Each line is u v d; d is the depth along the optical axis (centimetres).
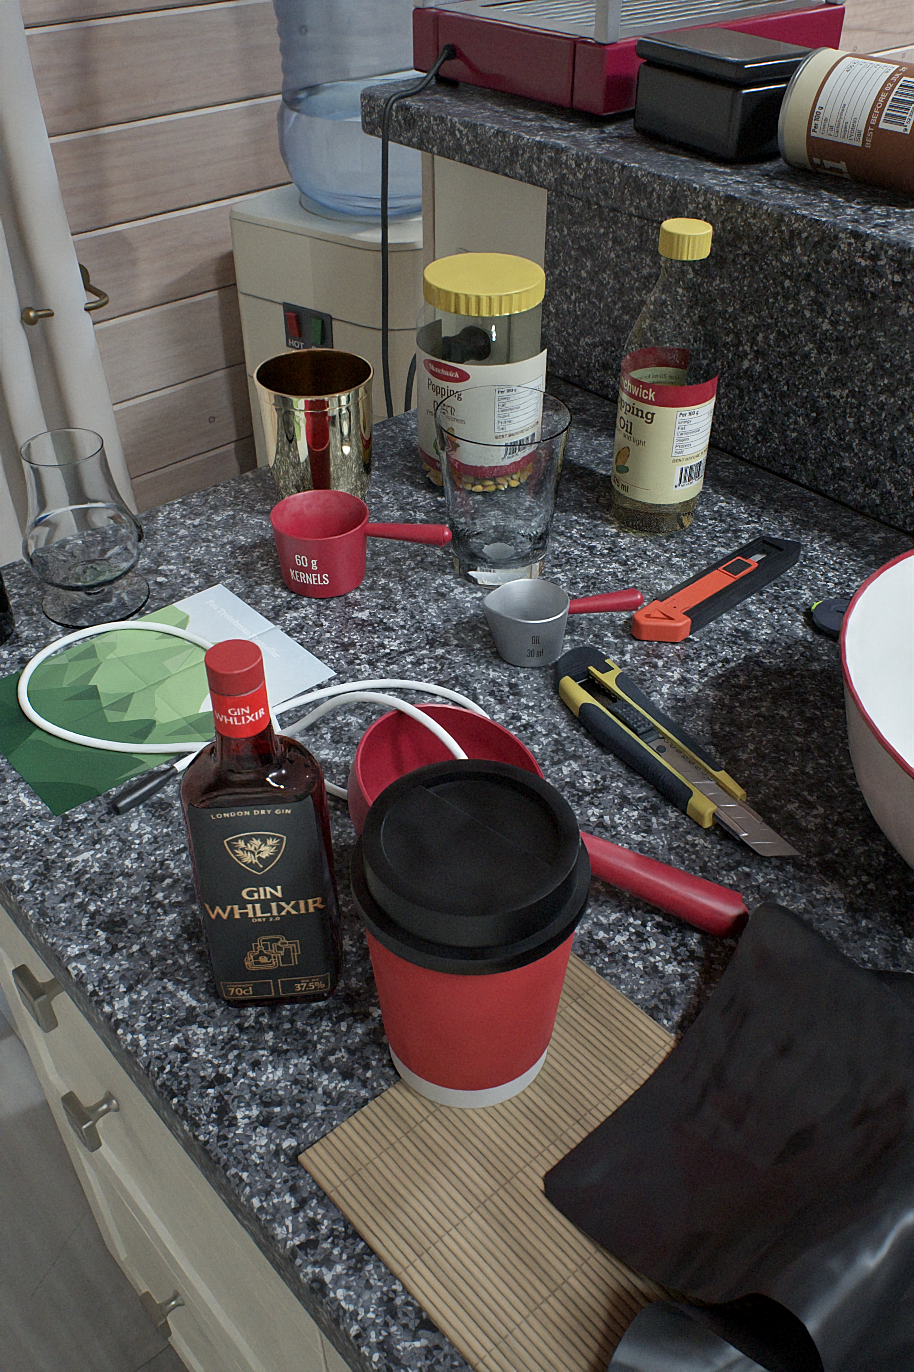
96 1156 94.4
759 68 77.8
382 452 90.0
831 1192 37.9
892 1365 36.8
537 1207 43.1
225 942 47.1
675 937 53.4
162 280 159.8
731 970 49.2
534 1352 39.1
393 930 39.8
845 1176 38.2
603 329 94.8
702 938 53.3
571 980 51.1
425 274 77.5
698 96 81.3
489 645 70.7
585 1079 47.3
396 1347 39.5
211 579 76.3
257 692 41.0
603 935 53.5
